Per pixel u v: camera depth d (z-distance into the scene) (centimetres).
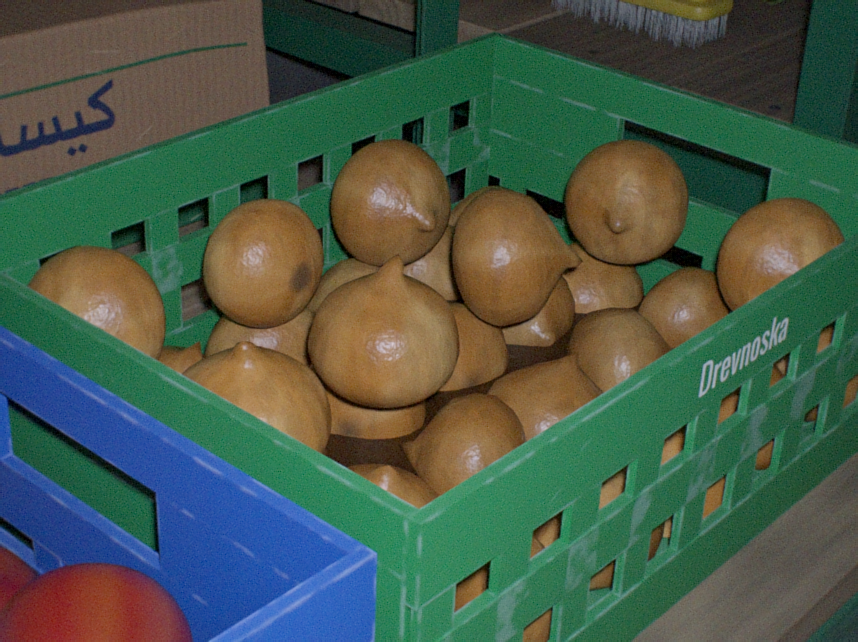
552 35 114.5
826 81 92.6
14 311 60.2
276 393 59.6
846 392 76.6
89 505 61.5
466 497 48.8
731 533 67.4
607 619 60.5
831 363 69.3
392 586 49.4
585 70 86.5
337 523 50.2
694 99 82.1
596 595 64.7
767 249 72.7
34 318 59.3
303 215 72.9
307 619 44.4
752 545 69.3
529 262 71.9
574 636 58.7
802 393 67.9
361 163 77.6
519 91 90.4
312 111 80.3
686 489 61.9
